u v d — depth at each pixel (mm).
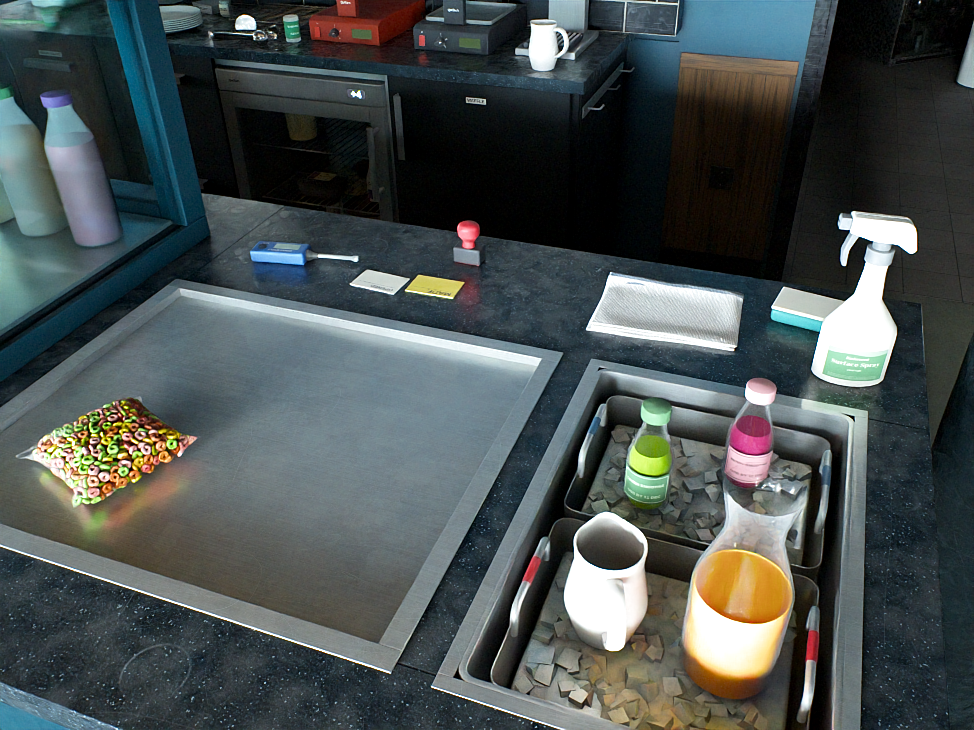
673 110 2980
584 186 2715
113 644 850
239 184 3033
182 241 1529
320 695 800
